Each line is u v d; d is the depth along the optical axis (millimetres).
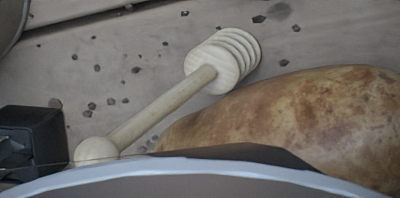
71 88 377
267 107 298
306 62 333
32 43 378
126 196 68
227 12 339
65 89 378
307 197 70
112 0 357
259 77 342
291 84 301
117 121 373
